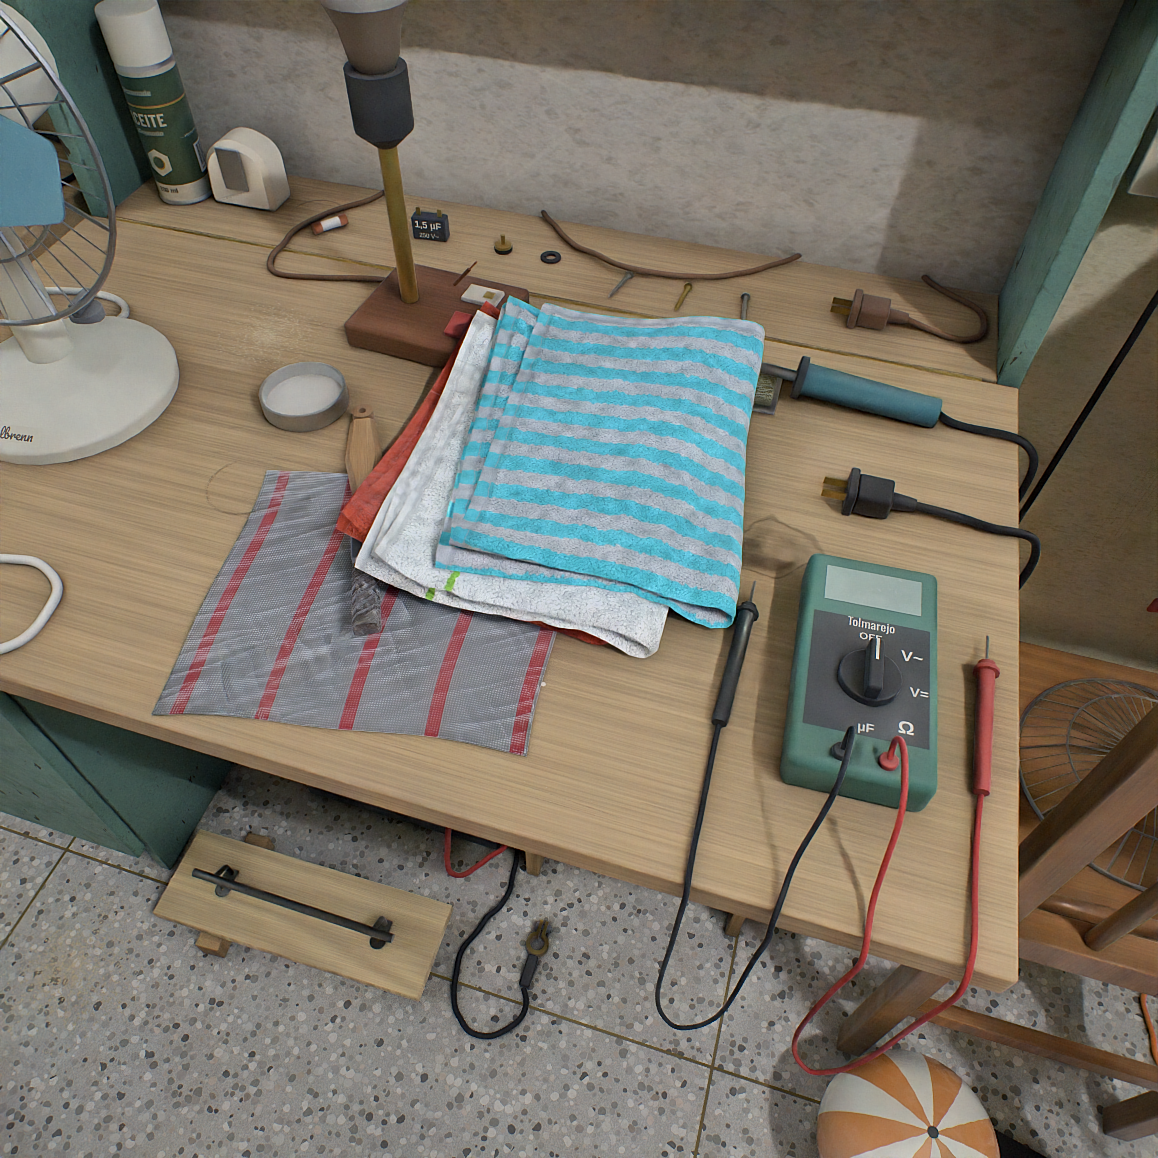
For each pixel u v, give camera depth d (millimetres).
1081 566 993
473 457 587
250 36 808
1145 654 1064
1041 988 1259
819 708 490
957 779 497
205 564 590
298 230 839
